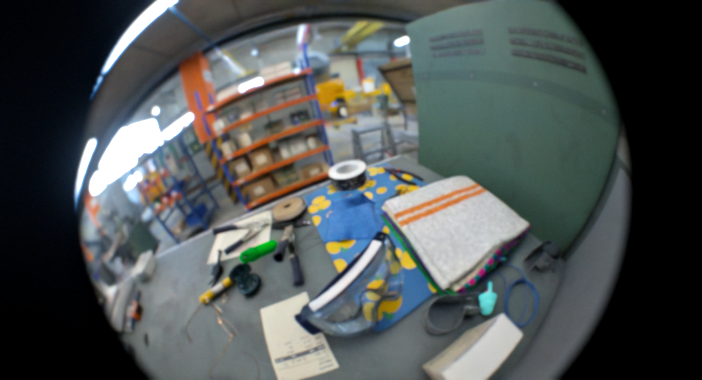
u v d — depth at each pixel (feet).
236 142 6.276
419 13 5.671
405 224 1.013
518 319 0.367
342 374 0.427
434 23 0.943
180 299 0.689
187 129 7.956
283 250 0.812
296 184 7.465
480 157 1.319
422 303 0.670
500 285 0.576
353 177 1.554
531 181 0.840
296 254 1.047
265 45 39.334
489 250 0.617
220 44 4.144
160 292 0.671
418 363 0.416
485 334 0.254
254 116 5.260
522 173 0.913
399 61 6.146
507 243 0.663
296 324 0.664
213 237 1.390
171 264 1.036
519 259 0.633
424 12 5.435
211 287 0.841
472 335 0.341
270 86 5.916
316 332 0.561
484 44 0.690
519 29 0.321
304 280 0.911
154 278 0.800
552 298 0.305
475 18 0.573
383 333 0.586
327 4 4.241
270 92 10.167
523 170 0.896
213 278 0.875
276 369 0.427
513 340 0.183
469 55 0.887
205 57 4.161
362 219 1.173
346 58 54.096
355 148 6.415
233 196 7.845
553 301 0.277
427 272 0.786
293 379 0.390
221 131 4.875
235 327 0.612
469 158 1.459
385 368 0.431
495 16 0.410
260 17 3.545
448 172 1.839
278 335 0.603
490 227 0.799
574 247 0.384
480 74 0.906
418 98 1.778
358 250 1.032
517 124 0.812
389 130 5.659
